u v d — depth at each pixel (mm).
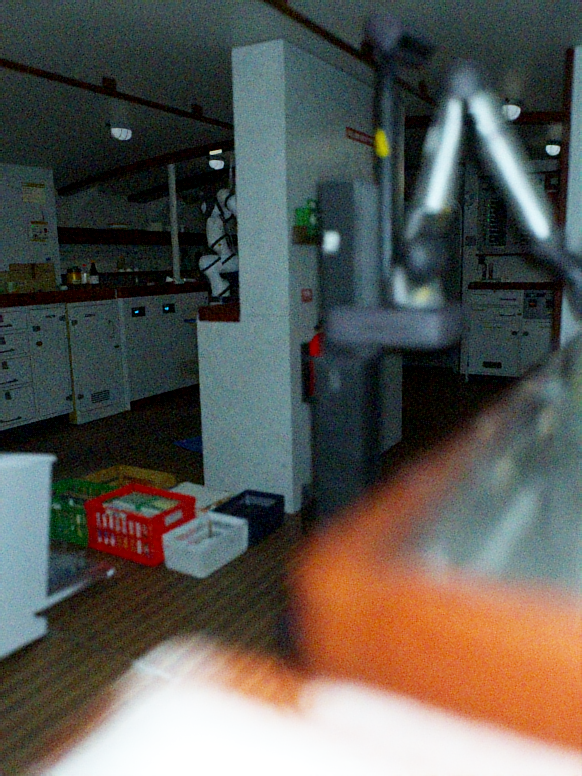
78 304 4688
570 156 2521
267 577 2398
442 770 221
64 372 4651
